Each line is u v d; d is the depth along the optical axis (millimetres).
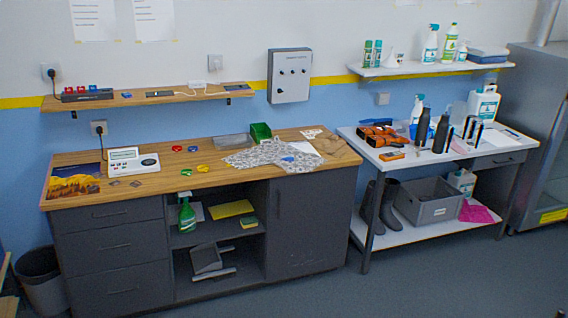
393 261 2989
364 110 2942
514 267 2977
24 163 2296
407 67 2694
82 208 1959
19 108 2163
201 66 2399
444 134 2528
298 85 2569
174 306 2521
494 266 2979
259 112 2661
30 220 2453
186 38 2300
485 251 3127
